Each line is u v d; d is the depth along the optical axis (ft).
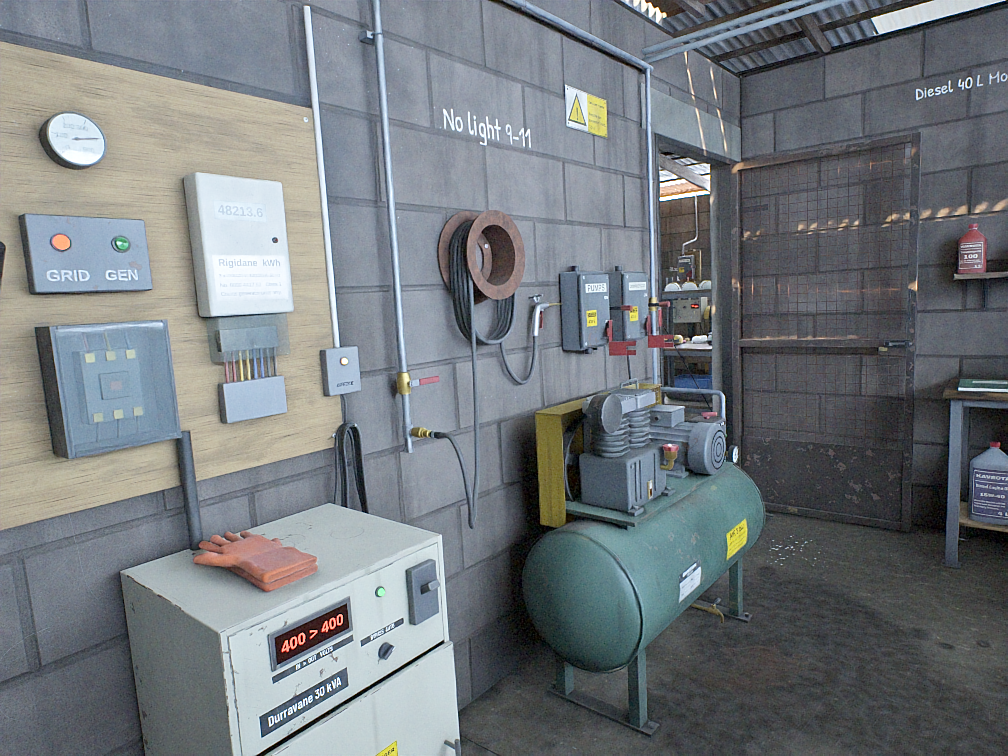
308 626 3.753
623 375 9.462
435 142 6.391
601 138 8.737
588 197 8.543
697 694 7.089
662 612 6.351
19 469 3.825
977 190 10.321
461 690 7.014
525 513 7.772
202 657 3.533
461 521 6.908
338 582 3.922
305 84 5.257
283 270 4.859
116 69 4.132
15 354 3.787
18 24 3.793
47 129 3.751
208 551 4.260
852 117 11.306
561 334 8.192
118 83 4.144
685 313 26.925
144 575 4.146
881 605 8.793
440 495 6.646
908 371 10.851
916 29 10.611
